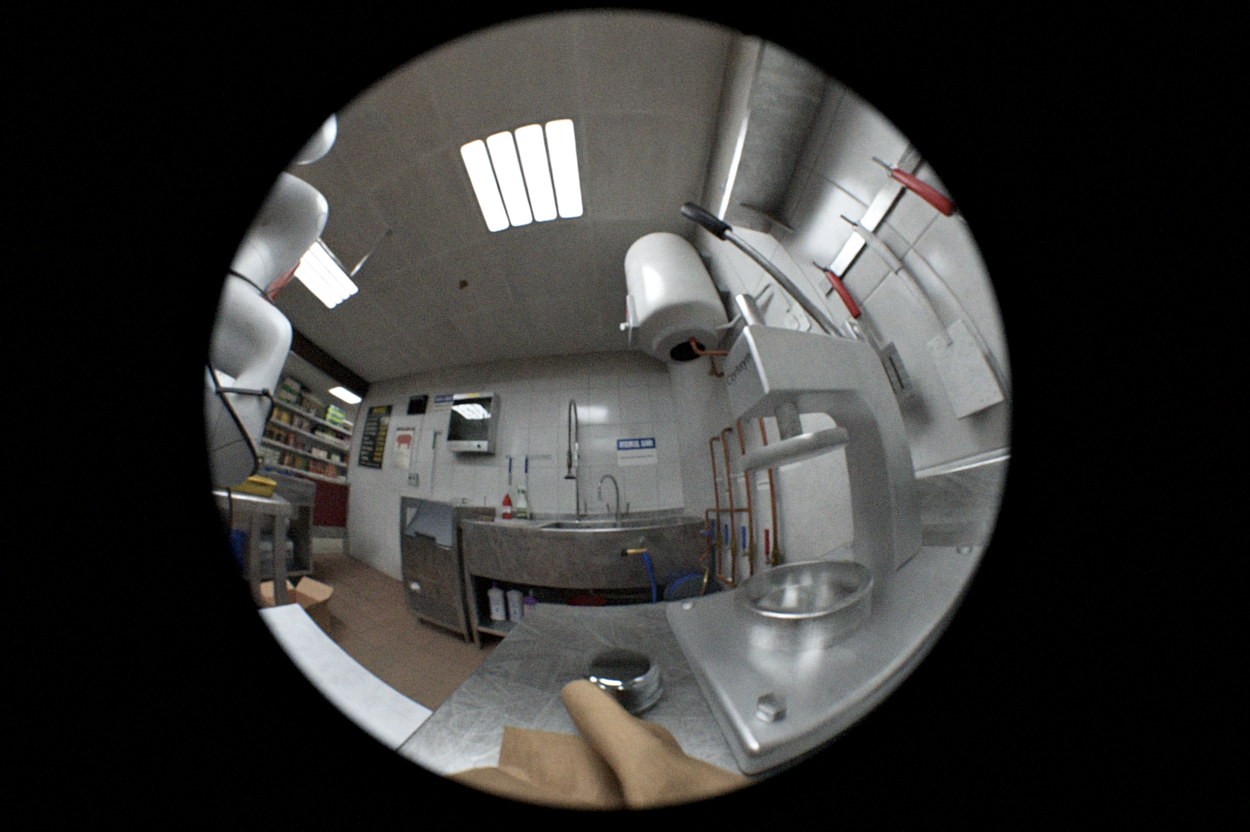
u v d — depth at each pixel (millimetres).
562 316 1759
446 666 575
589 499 1752
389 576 1394
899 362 187
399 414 2068
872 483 133
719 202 711
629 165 719
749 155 285
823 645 57
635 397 2039
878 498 122
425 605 903
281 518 220
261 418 61
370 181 435
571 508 1730
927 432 150
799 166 259
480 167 620
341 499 1551
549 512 1720
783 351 158
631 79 316
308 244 102
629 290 965
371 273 952
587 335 1999
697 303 733
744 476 817
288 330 93
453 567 1030
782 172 298
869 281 229
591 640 156
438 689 398
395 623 751
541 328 1870
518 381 2135
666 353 889
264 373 64
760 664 69
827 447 113
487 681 78
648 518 1667
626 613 216
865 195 152
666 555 1053
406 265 1019
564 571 1036
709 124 467
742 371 180
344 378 1805
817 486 423
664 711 61
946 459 111
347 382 1860
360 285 993
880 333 235
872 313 244
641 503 1729
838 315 338
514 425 1983
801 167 255
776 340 162
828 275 301
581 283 1465
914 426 177
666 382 2082
